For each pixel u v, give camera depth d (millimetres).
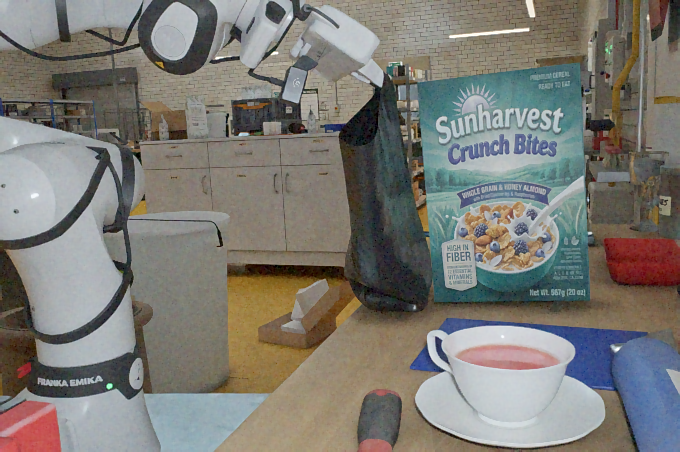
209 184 4882
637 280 901
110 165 713
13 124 734
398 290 789
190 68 764
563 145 785
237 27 757
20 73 15772
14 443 269
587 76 6681
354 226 748
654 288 888
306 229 4681
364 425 489
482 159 819
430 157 840
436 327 770
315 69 860
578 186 788
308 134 4547
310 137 4553
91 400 713
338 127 4909
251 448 502
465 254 846
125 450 734
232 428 841
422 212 7943
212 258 2741
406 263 785
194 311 2700
